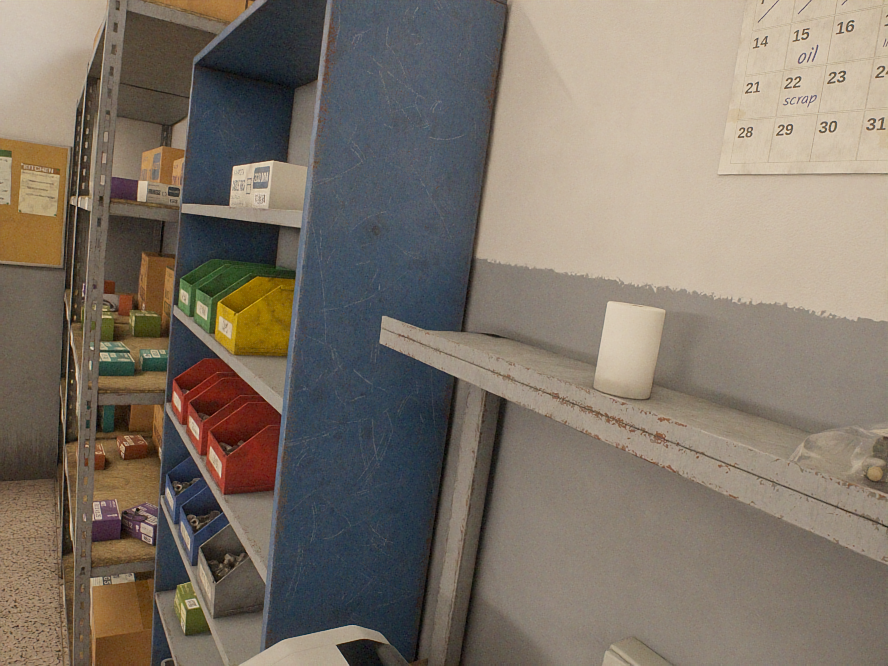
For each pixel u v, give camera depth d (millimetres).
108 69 1412
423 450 948
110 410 2551
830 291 514
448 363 649
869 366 486
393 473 927
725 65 603
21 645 2037
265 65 1396
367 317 856
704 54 623
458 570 872
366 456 897
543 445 802
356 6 765
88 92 2222
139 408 2608
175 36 1583
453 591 878
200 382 1572
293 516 852
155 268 2550
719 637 584
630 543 679
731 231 593
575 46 779
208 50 1336
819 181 524
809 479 342
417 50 820
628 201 701
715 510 596
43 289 3143
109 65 1411
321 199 790
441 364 660
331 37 756
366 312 854
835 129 511
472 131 888
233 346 1072
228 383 1410
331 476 872
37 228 3061
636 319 538
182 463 1595
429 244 886
